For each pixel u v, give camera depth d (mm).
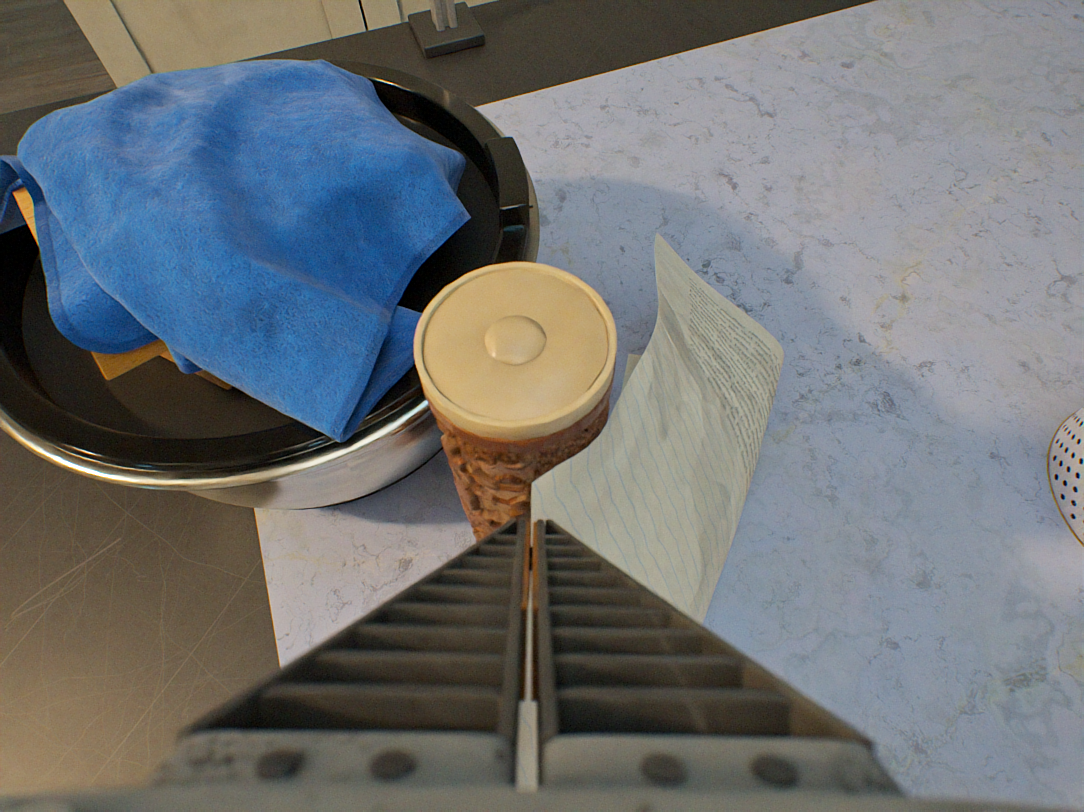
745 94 610
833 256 508
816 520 402
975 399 442
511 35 670
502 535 168
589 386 200
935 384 448
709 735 86
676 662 96
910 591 380
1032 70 614
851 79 616
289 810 52
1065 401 439
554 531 179
